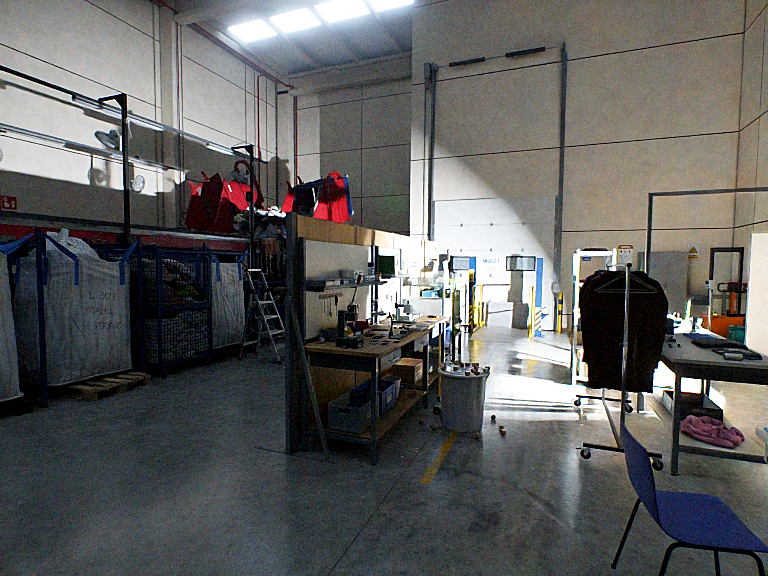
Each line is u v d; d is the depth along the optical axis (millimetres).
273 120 18663
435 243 7590
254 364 6764
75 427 4122
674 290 9172
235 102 16450
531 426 4227
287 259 3518
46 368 4681
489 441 3859
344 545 2415
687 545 1782
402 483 3106
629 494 2977
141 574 2179
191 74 14456
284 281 8873
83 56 11176
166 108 13319
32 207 10187
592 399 5099
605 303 3581
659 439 3929
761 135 7978
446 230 11298
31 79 5877
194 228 11660
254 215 10442
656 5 9402
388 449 3677
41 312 4620
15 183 9854
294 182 19176
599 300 3596
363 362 3426
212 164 15446
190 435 3949
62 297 4915
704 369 3234
